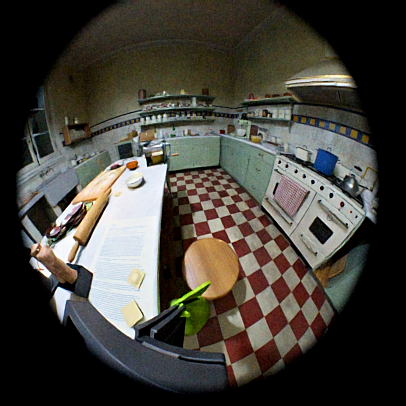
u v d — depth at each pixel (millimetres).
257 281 666
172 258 758
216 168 2880
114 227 290
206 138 2372
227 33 1034
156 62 1539
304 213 673
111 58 1059
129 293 140
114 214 344
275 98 1049
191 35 1169
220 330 387
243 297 579
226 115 2630
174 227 1272
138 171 721
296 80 483
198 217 1417
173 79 1881
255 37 875
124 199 432
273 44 673
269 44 736
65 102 702
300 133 944
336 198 340
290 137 1140
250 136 1635
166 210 1251
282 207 979
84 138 1428
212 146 2512
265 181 1258
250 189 1630
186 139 2276
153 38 1070
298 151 875
